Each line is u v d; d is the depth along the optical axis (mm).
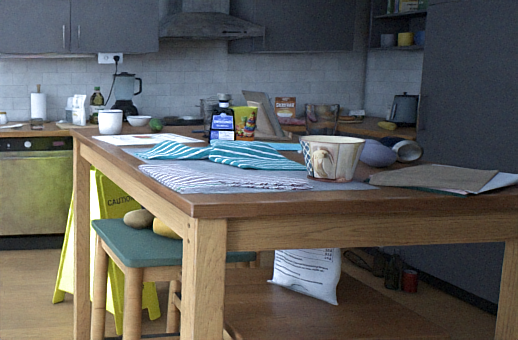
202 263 909
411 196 915
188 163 1247
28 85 3648
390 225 947
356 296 1080
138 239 1458
